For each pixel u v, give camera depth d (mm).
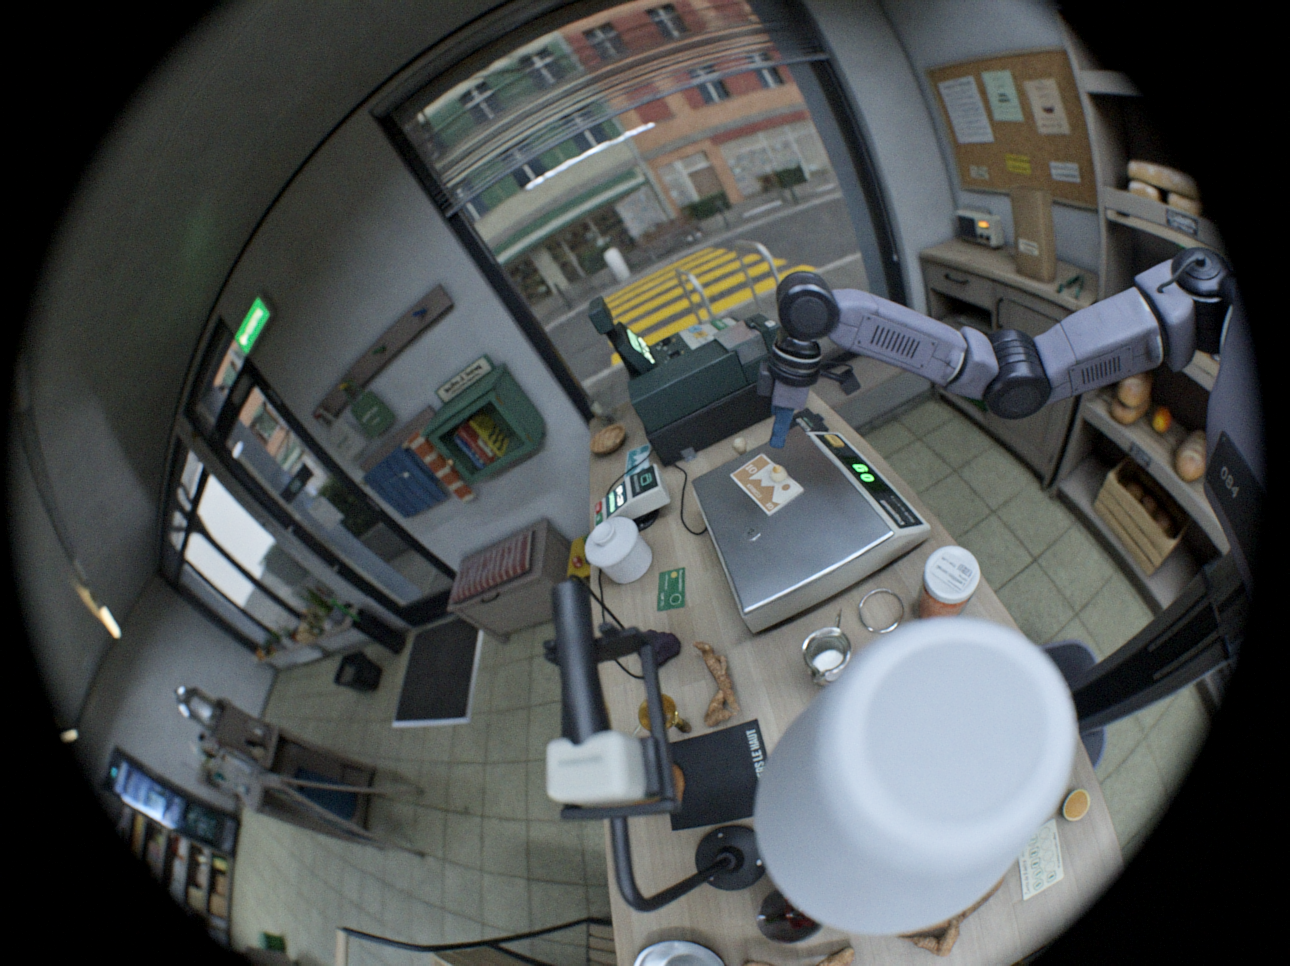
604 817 186
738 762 377
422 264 1124
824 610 480
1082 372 202
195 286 677
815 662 416
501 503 1842
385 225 997
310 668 2973
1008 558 940
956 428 1471
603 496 965
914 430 1628
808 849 95
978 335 301
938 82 585
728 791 351
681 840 320
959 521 1180
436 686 1948
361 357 1253
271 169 591
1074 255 549
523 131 905
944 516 1240
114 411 497
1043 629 685
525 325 1392
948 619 136
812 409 806
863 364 1532
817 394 1554
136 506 1042
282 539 1843
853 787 91
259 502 1670
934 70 548
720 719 413
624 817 187
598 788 177
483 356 1349
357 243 1007
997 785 57
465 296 1231
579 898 755
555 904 745
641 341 1062
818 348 406
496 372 1305
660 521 796
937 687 110
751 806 322
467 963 240
